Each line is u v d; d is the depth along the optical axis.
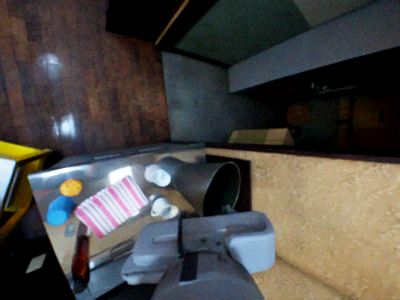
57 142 0.968
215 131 1.996
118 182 0.559
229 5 0.931
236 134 2.133
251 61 1.751
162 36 1.207
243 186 0.781
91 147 1.108
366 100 2.474
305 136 3.431
